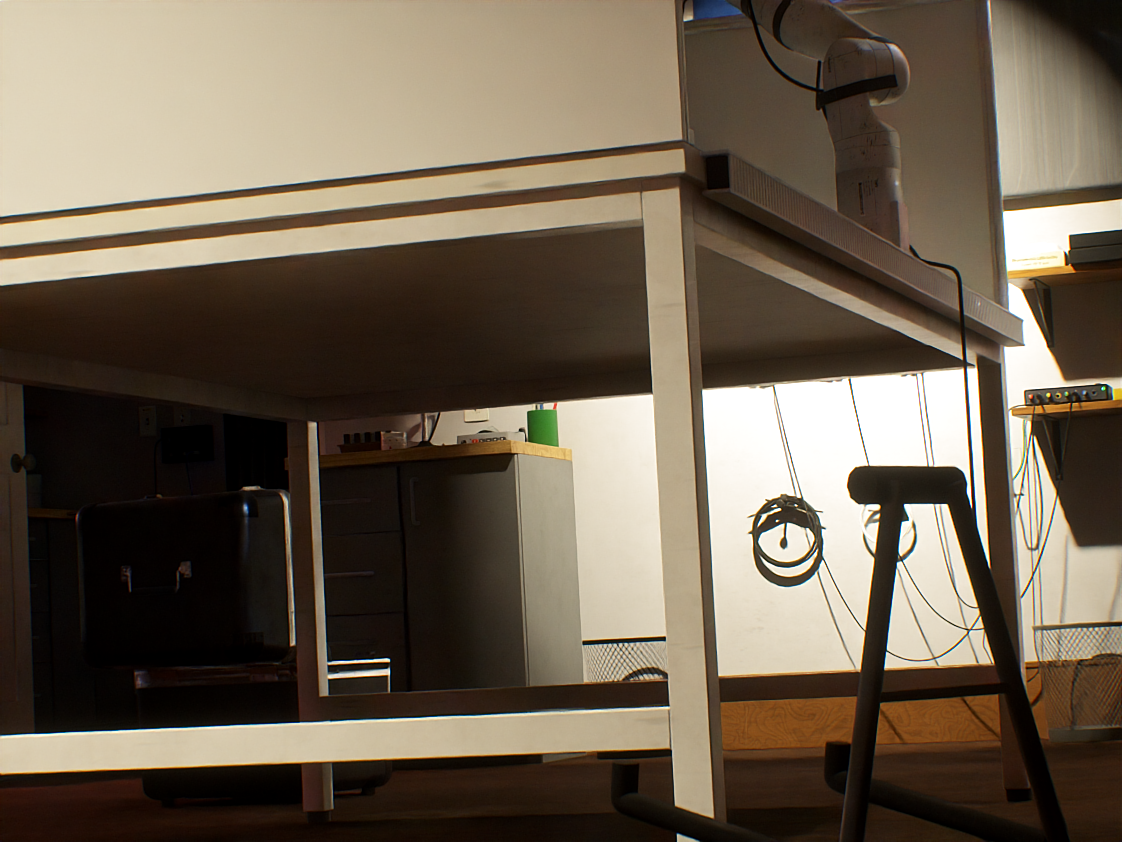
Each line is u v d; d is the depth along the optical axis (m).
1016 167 6.787
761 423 7.024
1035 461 6.778
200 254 2.907
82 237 2.944
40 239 2.960
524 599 6.772
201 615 5.363
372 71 2.838
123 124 2.929
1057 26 6.773
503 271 3.369
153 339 3.884
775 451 7.006
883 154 3.788
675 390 2.727
